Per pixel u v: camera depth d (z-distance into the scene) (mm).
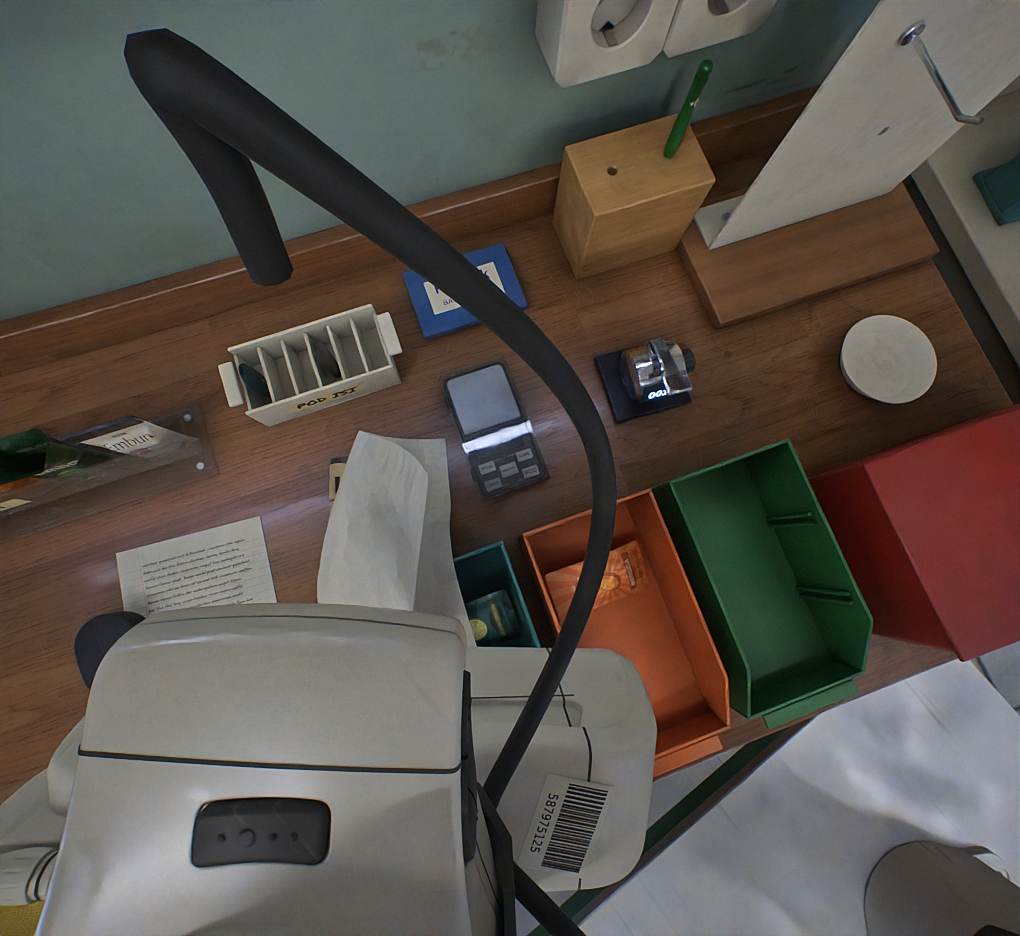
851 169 421
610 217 398
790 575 438
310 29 282
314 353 434
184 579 423
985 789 533
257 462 443
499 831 115
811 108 325
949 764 536
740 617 430
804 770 530
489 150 410
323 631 88
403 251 59
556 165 448
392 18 291
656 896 505
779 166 377
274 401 418
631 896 504
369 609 97
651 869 509
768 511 443
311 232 429
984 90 379
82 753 80
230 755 81
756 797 524
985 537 361
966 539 360
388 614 96
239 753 81
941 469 369
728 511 446
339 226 431
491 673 193
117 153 311
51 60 258
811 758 532
